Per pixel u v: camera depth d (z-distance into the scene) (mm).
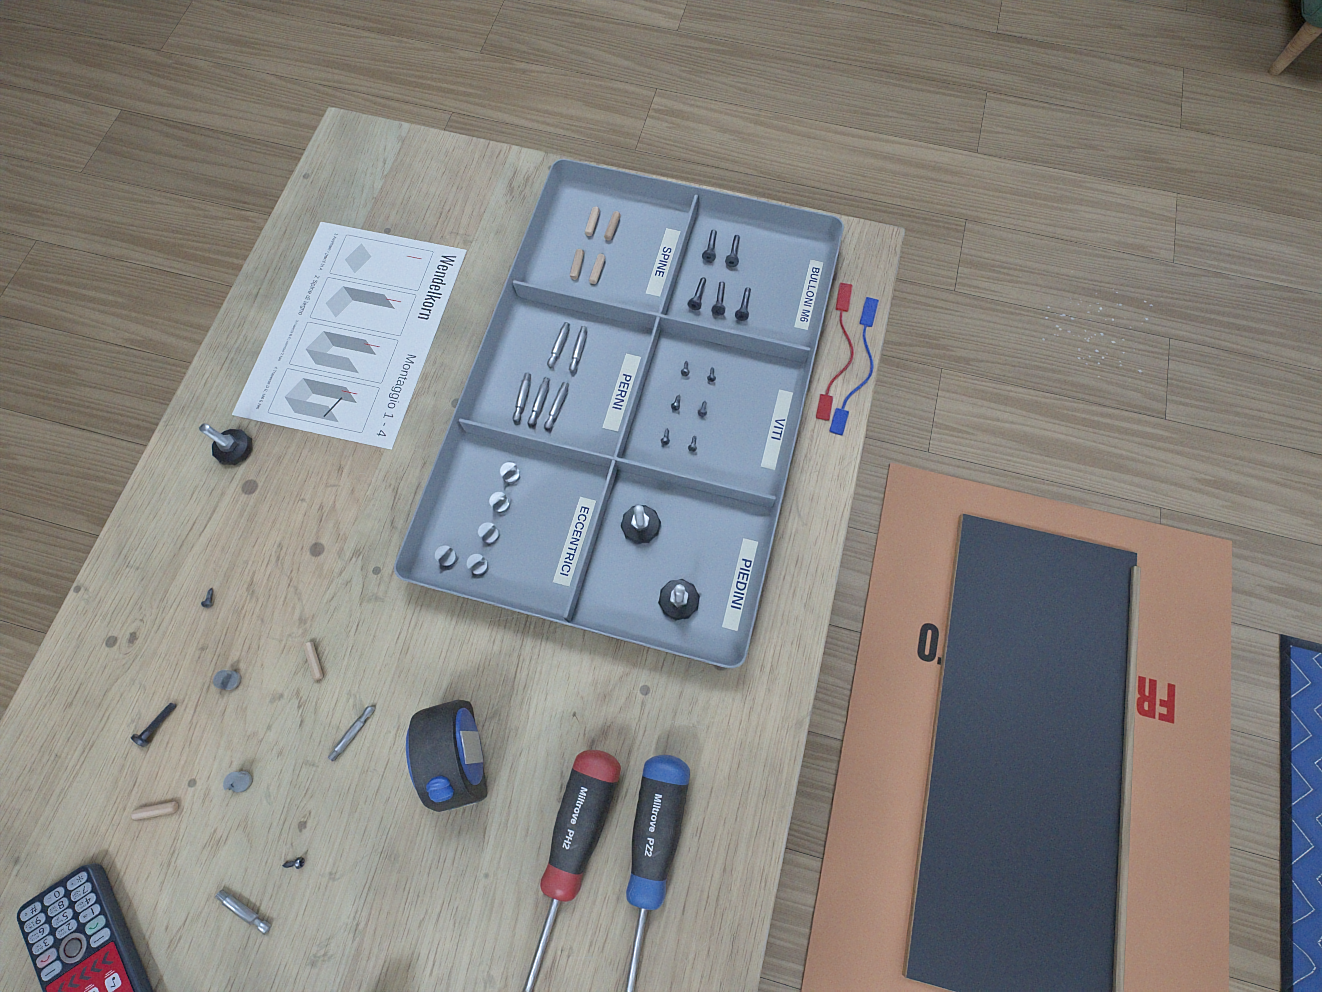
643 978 505
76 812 540
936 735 1243
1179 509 1396
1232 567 1359
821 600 589
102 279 1574
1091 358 1501
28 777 548
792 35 1792
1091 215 1616
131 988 492
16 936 515
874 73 1752
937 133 1692
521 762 550
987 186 1643
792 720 559
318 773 548
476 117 1713
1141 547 1365
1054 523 1381
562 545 601
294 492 620
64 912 507
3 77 1760
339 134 745
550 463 625
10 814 540
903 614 1327
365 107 1725
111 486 1421
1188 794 1228
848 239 701
